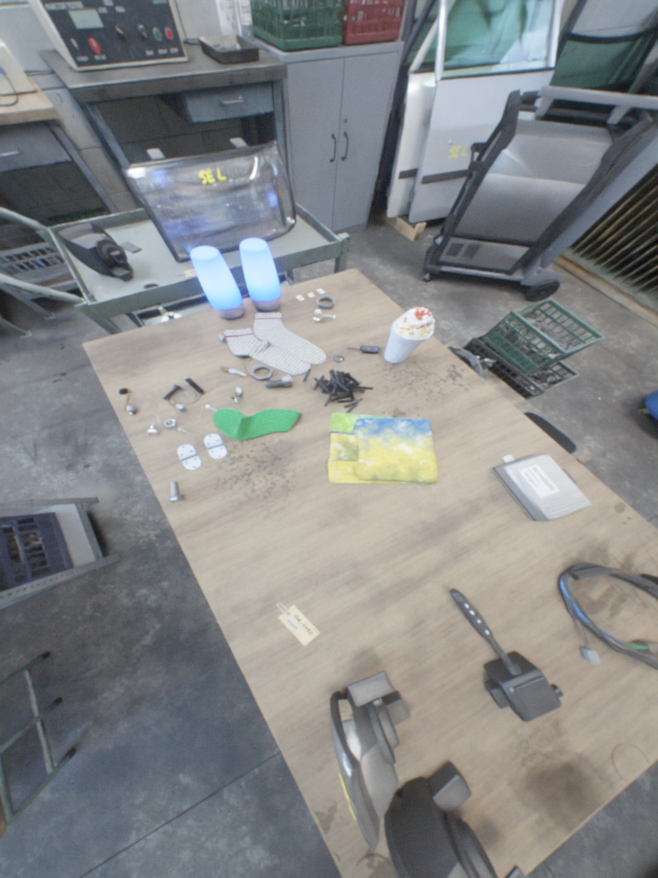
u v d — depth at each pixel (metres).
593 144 1.074
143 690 0.928
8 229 1.379
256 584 0.398
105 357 0.560
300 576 0.404
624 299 1.764
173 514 0.436
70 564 0.965
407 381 0.556
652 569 0.421
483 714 0.345
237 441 0.491
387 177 1.789
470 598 0.398
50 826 0.797
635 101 0.991
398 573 0.409
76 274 0.594
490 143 1.241
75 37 0.874
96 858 0.774
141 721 0.895
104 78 0.925
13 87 0.886
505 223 1.397
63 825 0.798
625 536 0.441
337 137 1.413
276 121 1.199
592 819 0.832
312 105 1.255
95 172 1.383
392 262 1.908
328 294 0.655
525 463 0.447
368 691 0.310
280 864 0.779
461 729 0.339
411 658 0.367
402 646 0.372
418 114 1.478
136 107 1.241
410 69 1.332
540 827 0.307
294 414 0.499
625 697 0.356
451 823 0.279
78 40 0.881
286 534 0.428
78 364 1.477
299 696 0.348
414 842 0.262
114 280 0.614
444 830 0.269
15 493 1.186
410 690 0.353
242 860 0.780
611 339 1.661
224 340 0.587
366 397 0.537
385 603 0.393
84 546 1.003
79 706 0.906
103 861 0.773
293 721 0.338
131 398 0.522
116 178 1.436
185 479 0.460
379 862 0.293
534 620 0.389
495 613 0.391
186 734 0.885
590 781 0.323
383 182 1.810
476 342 1.363
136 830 0.798
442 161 1.644
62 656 0.959
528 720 0.312
